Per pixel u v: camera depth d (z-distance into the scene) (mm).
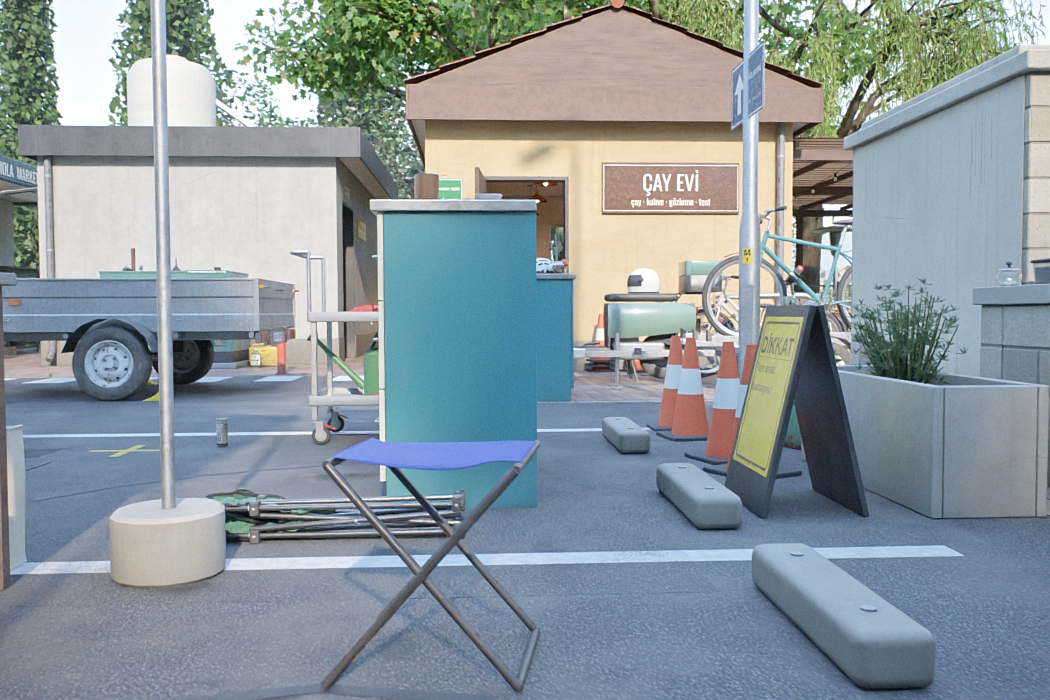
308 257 4285
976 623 1801
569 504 2937
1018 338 3349
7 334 6791
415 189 2915
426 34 17902
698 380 4457
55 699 1462
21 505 2235
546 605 1923
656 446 4203
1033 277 3771
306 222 11169
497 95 9373
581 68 9448
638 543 2433
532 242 2853
